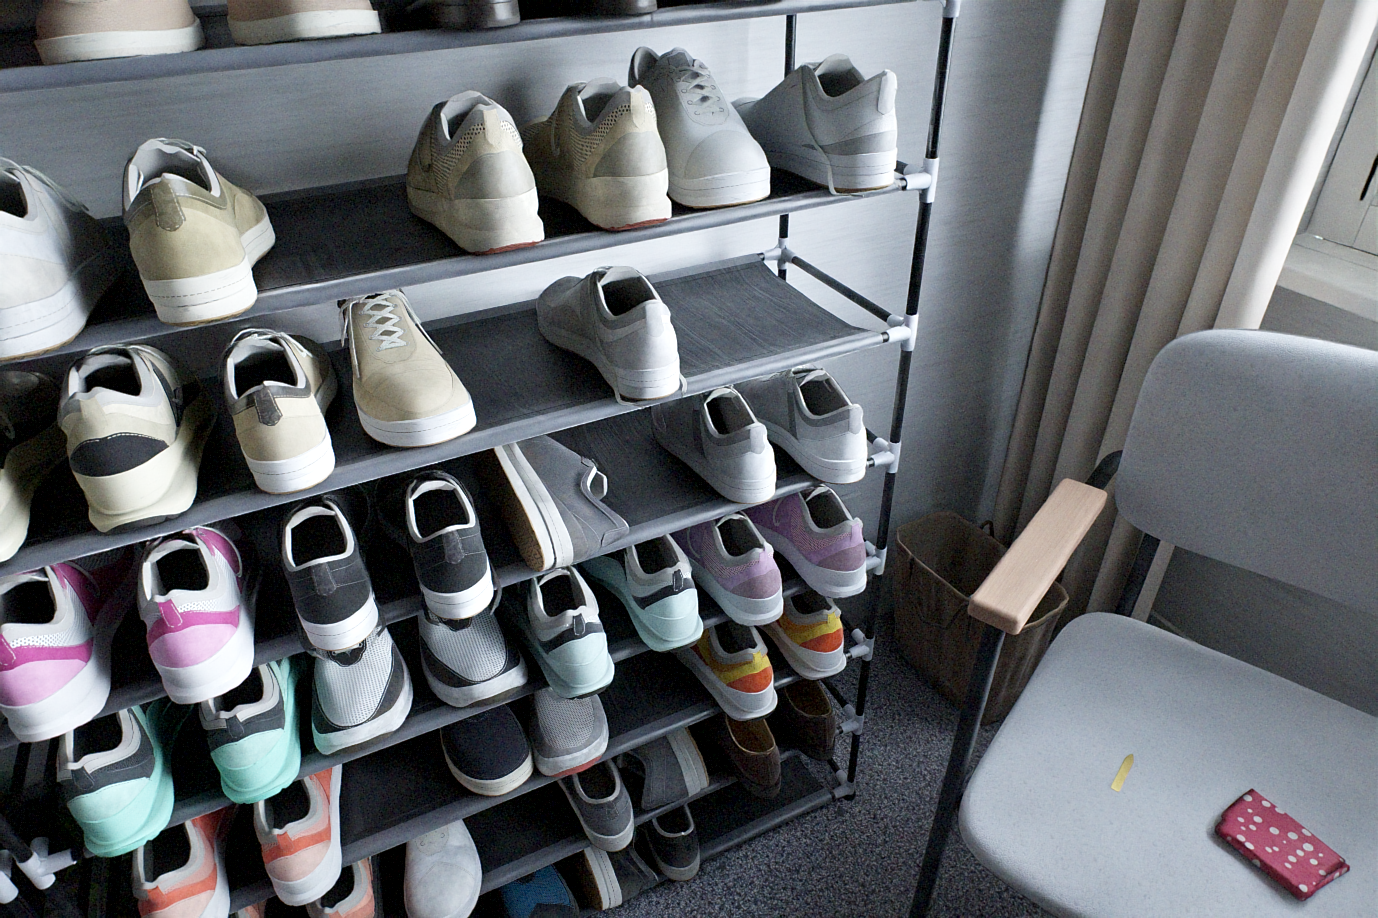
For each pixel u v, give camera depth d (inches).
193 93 32.54
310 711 37.62
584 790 47.17
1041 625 53.68
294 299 25.21
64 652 27.66
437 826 39.71
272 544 36.89
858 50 43.68
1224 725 38.18
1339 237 46.61
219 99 32.99
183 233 21.72
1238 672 40.99
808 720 48.32
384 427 29.97
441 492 38.11
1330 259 45.03
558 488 34.53
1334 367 33.17
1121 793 35.54
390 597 33.64
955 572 63.68
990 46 47.01
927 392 59.02
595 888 47.91
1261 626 55.21
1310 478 35.68
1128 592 45.38
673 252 44.93
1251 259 40.77
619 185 27.49
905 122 47.10
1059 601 55.40
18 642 26.29
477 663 36.18
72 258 23.77
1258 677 40.77
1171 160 43.58
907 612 62.00
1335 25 35.09
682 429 39.67
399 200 33.59
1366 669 49.80
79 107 31.27
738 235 46.12
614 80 28.90
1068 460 54.35
